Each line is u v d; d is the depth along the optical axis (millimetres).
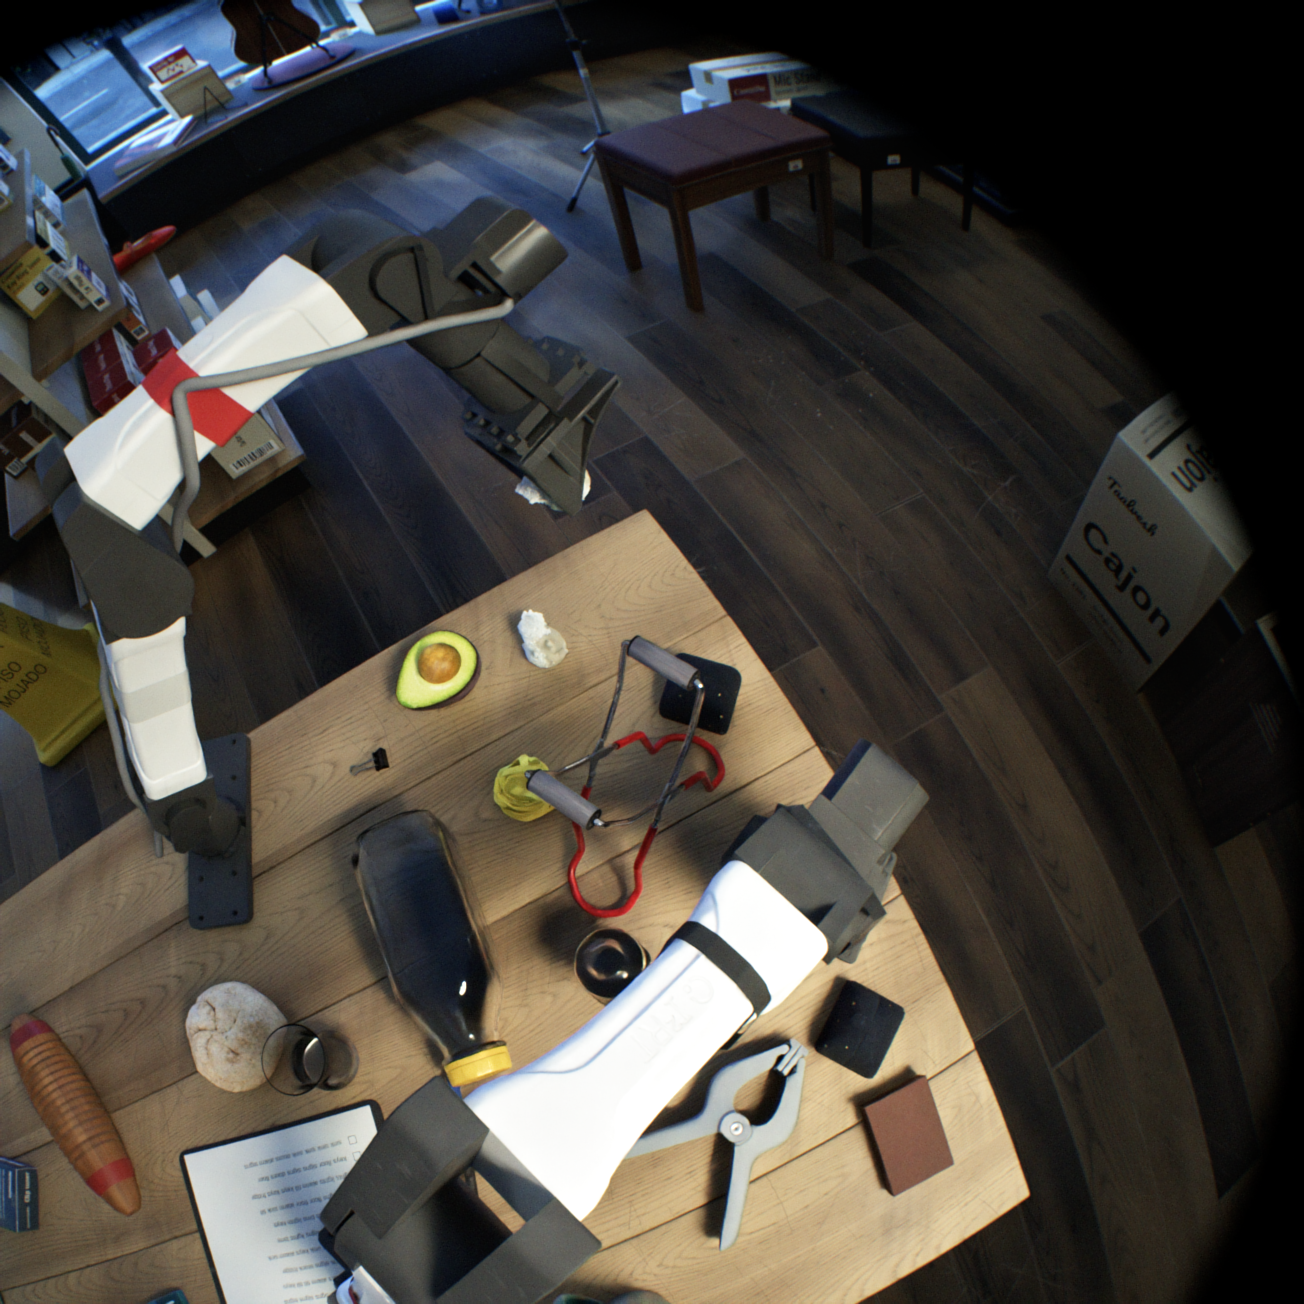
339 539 1879
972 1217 516
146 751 629
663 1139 598
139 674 553
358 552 1850
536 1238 268
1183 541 781
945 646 1340
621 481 1659
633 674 723
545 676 752
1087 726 1195
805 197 1667
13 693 1823
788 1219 577
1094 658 1204
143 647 525
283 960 781
